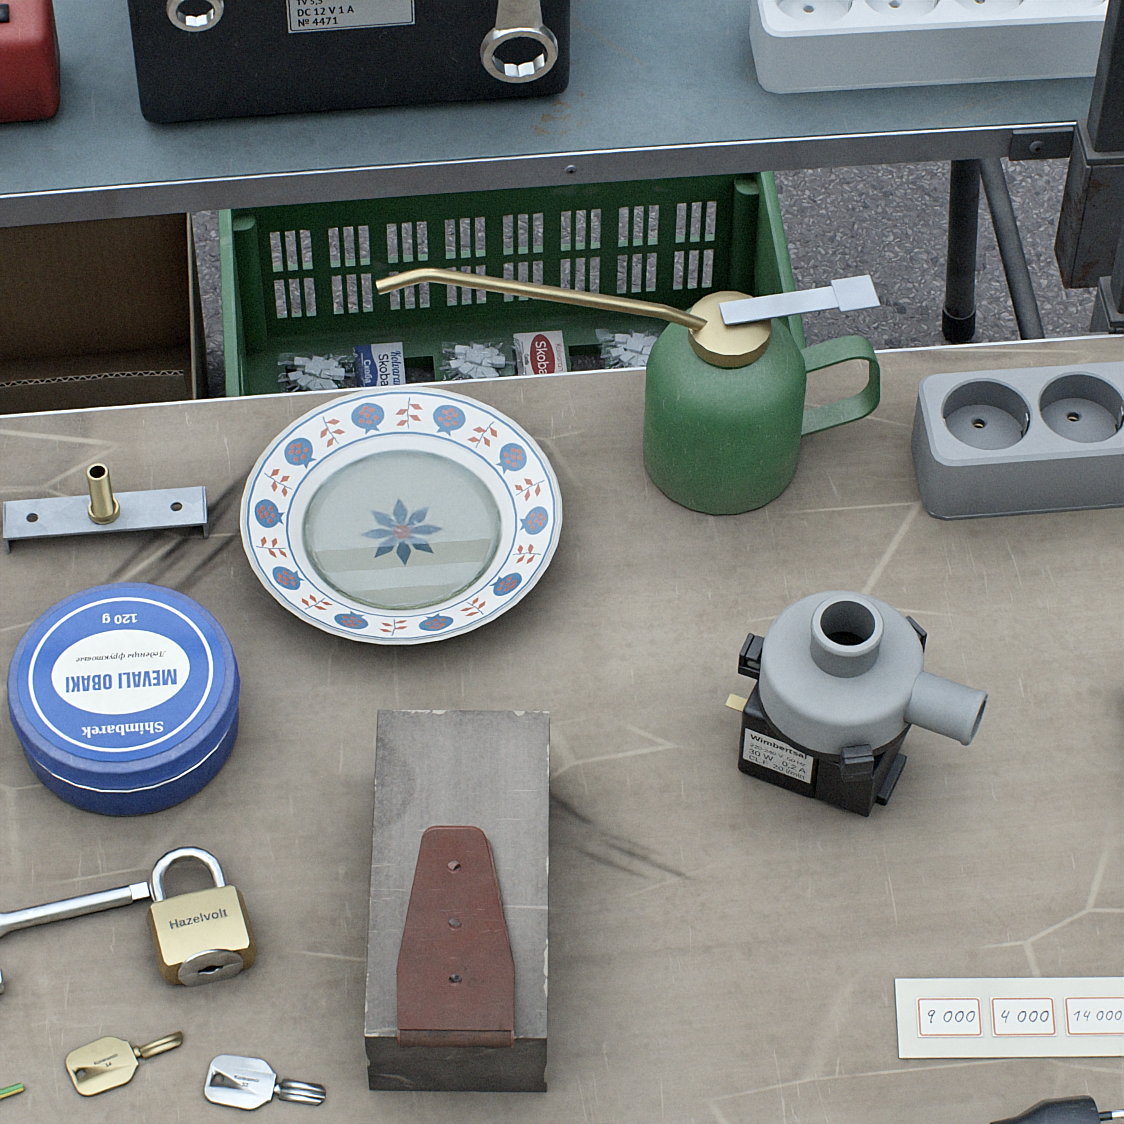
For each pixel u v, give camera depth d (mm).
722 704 1389
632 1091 1278
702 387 1397
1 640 1403
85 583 1422
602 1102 1275
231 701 1345
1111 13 1516
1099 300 1532
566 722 1382
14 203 1564
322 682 1393
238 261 2363
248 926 1303
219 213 2322
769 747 1343
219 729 1340
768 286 2354
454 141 1583
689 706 1388
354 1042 1289
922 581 1428
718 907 1329
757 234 2392
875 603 1325
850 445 1473
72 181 1565
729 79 1611
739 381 1397
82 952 1311
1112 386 1444
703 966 1312
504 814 1301
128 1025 1292
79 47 1620
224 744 1355
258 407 1482
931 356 1505
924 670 1400
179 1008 1297
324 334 2460
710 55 1621
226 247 2303
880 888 1335
